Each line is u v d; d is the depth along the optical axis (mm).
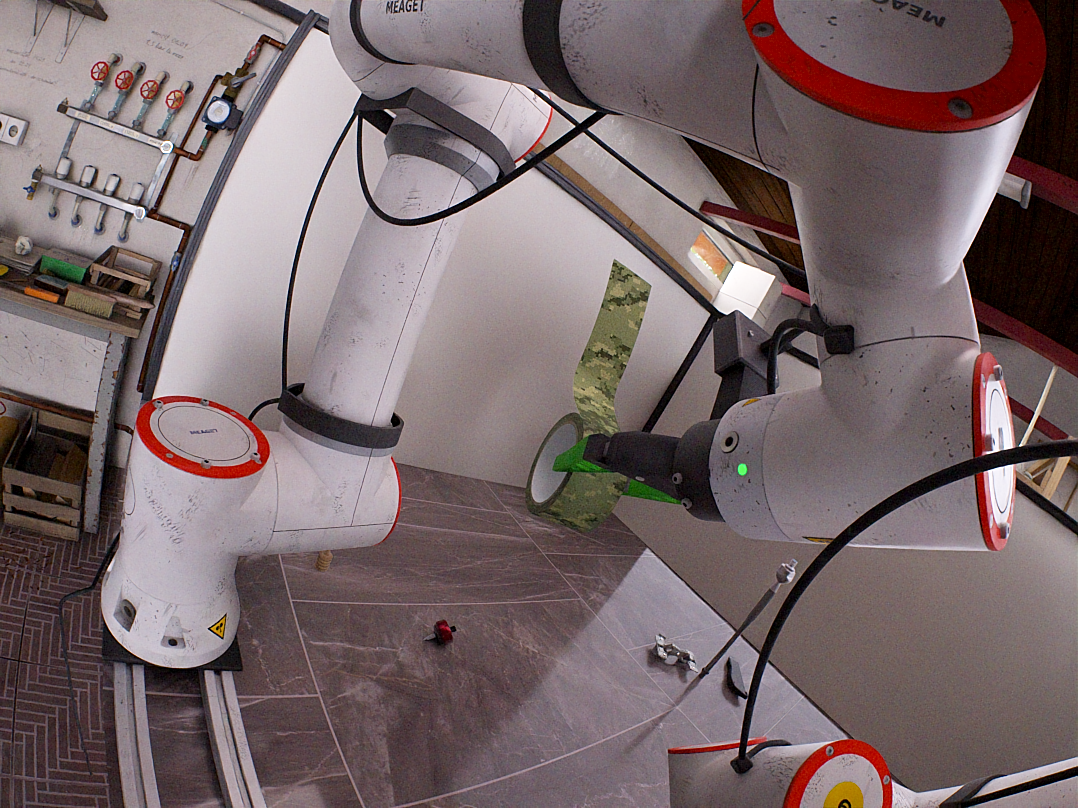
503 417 1163
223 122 1135
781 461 200
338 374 403
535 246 978
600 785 503
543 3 139
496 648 671
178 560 309
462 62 207
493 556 914
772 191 2511
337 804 334
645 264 1168
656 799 511
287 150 635
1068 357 1188
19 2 545
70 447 1315
